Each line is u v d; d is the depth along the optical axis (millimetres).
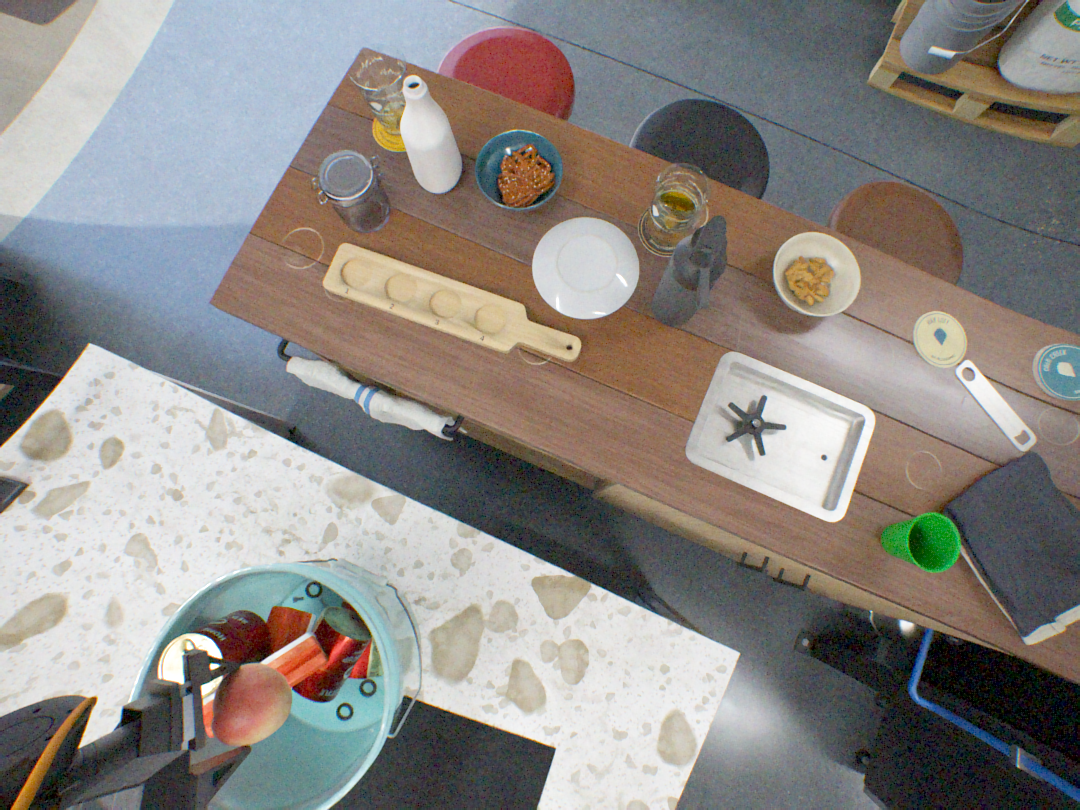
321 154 1006
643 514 1474
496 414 929
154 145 2015
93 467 1012
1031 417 951
